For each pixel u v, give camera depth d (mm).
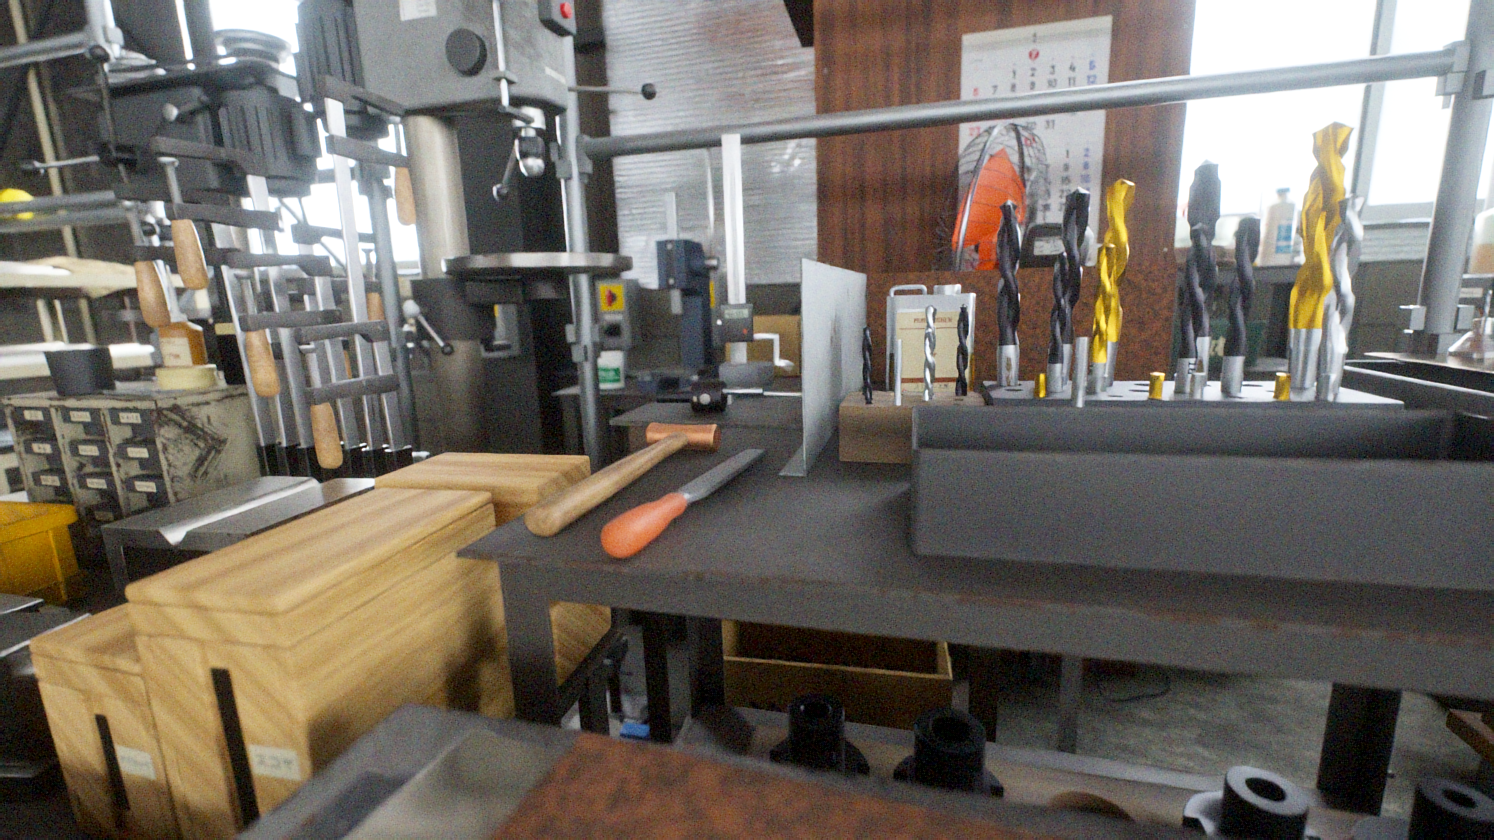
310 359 878
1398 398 889
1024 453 416
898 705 1071
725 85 2448
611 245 2795
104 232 3430
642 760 313
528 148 1208
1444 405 811
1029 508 422
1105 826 306
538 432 2530
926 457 432
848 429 696
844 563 440
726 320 1266
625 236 2671
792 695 1109
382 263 1683
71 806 559
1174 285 1157
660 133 1433
